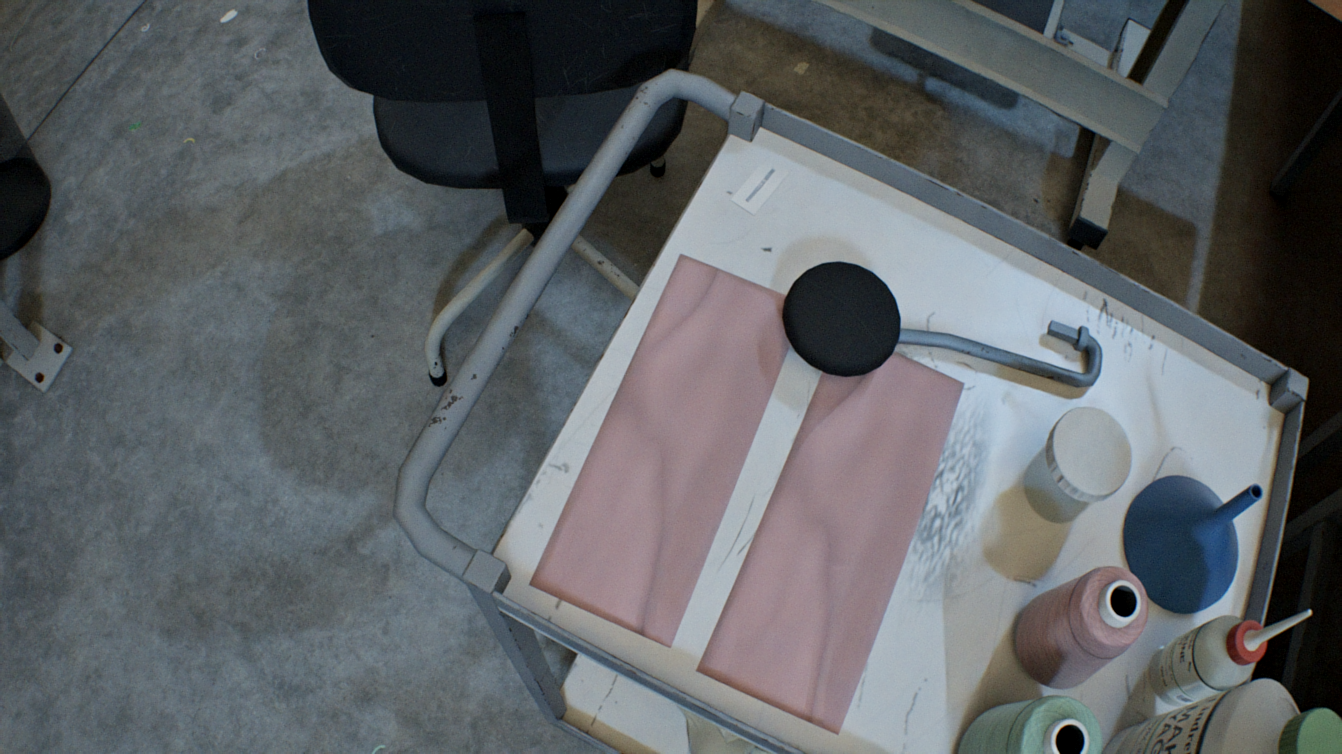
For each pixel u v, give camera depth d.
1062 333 0.728
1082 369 0.732
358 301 1.581
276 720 1.309
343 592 1.391
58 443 1.458
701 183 0.784
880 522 0.677
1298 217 1.746
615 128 0.755
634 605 0.648
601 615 0.645
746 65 1.808
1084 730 0.514
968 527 0.678
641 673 0.604
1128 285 0.737
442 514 1.446
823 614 0.650
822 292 0.702
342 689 1.334
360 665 1.350
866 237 0.770
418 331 1.563
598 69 0.890
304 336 1.553
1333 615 1.416
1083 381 0.712
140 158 1.691
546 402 1.523
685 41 0.871
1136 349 0.741
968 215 0.771
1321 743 0.396
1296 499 1.500
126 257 1.603
